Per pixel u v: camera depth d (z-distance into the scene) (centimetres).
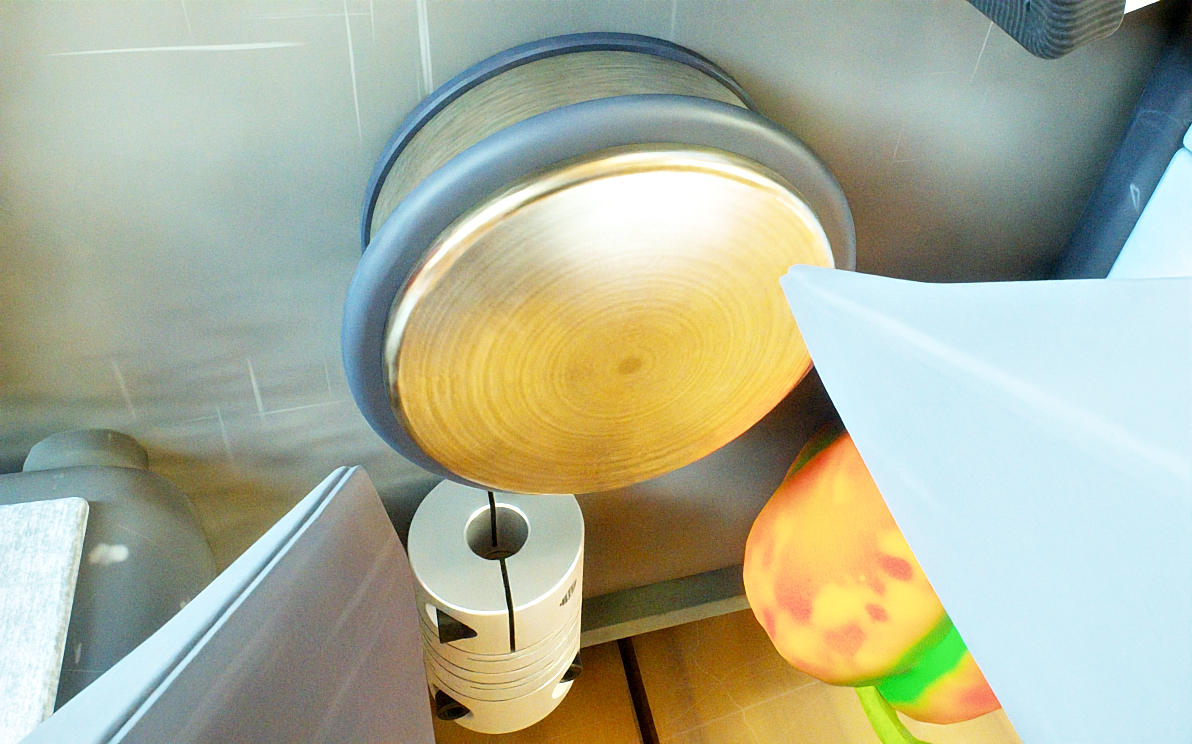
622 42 17.2
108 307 18.2
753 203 15.8
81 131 15.9
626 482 19.8
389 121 17.4
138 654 6.5
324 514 8.4
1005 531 5.4
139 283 18.0
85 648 15.4
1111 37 21.1
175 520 17.9
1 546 16.1
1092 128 22.8
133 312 18.4
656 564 29.5
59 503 16.8
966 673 22.5
